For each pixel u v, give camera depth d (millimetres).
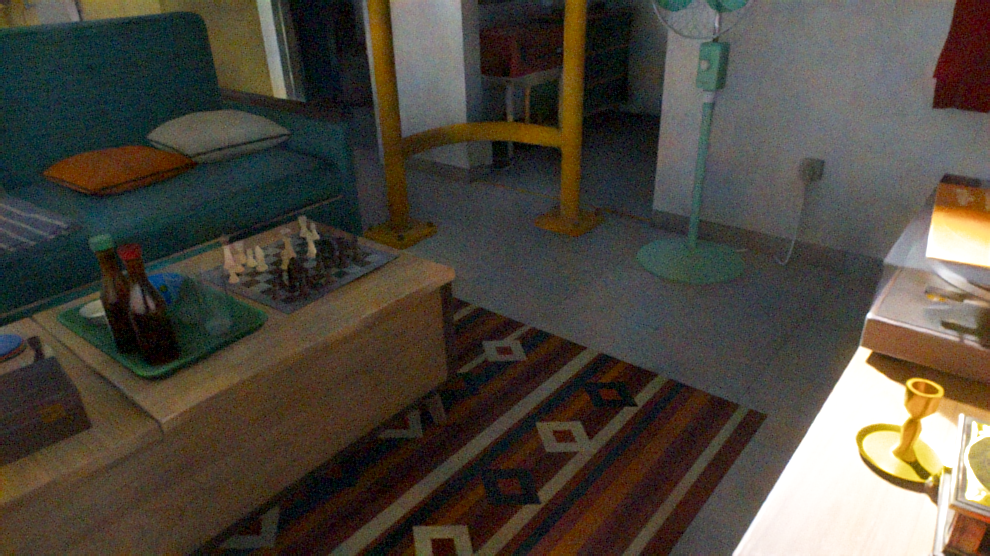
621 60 4252
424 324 1441
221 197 1946
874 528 616
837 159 2179
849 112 2105
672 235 2645
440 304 1465
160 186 2041
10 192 2045
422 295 1395
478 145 3292
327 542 1320
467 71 3087
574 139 2587
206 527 1141
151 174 1991
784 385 1734
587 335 1991
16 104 2067
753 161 2360
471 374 1823
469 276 2379
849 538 607
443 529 1339
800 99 2183
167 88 2402
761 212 2411
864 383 815
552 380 1784
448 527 1343
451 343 1529
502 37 3426
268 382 1158
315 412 1264
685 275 2286
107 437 981
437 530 1337
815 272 2309
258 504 1218
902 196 2097
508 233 2724
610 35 4071
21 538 906
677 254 2393
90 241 1089
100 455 950
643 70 4418
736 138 2369
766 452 1510
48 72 2110
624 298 2190
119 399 1065
